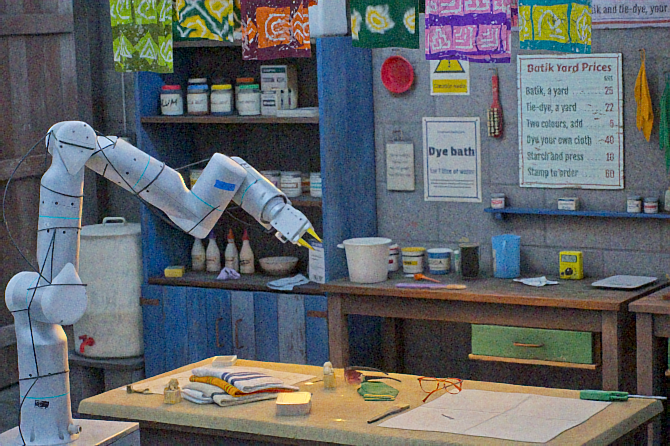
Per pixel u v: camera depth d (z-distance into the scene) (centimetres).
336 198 649.3
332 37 642.9
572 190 632.3
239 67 700.7
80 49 734.5
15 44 863.5
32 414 421.2
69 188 413.7
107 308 699.4
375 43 429.3
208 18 454.5
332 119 644.8
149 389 477.6
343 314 636.4
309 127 687.1
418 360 676.0
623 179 620.4
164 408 458.0
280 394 455.8
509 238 641.8
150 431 464.9
